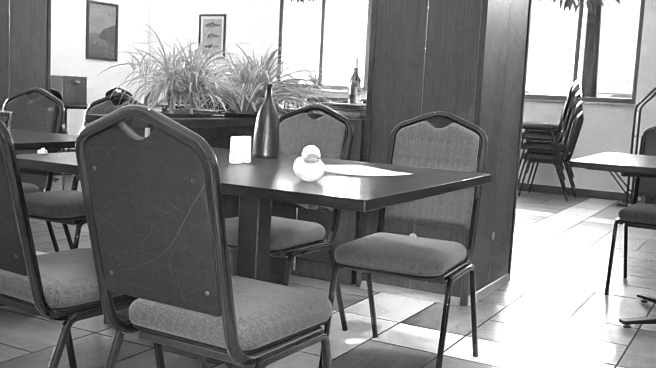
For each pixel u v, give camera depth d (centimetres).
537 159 849.3
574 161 349.6
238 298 194.9
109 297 187.1
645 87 842.8
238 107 373.4
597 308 394.2
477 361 304.2
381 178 231.4
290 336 190.3
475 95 373.9
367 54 1005.1
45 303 196.4
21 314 334.3
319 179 219.9
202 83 345.3
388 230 402.1
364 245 274.4
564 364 306.0
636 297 421.7
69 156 249.2
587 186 879.6
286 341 187.9
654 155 450.3
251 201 249.5
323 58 1038.3
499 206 419.9
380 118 399.5
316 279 424.8
